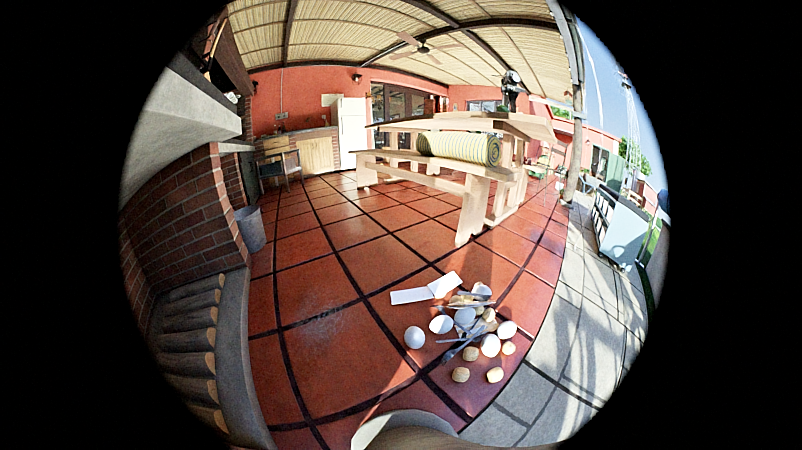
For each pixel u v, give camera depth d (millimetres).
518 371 290
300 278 700
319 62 2219
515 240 937
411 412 228
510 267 726
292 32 925
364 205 1486
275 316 501
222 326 337
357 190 1910
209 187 437
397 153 1164
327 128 2527
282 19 552
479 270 734
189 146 251
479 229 993
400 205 1470
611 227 487
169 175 244
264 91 1957
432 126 1669
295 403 231
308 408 229
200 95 120
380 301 611
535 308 484
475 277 697
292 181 2640
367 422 203
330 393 289
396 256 858
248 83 1127
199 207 423
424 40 1365
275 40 957
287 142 2288
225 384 152
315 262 808
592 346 195
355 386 320
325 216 1302
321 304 583
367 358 406
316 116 2836
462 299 561
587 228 1016
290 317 509
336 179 2510
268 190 2291
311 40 1341
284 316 507
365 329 501
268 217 1327
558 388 157
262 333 420
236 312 417
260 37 702
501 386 267
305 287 655
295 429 150
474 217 887
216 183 458
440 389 308
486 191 869
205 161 381
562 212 1369
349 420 221
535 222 1155
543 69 1090
